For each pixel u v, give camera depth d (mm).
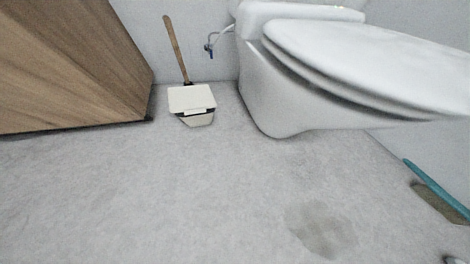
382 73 142
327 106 209
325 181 473
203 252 328
